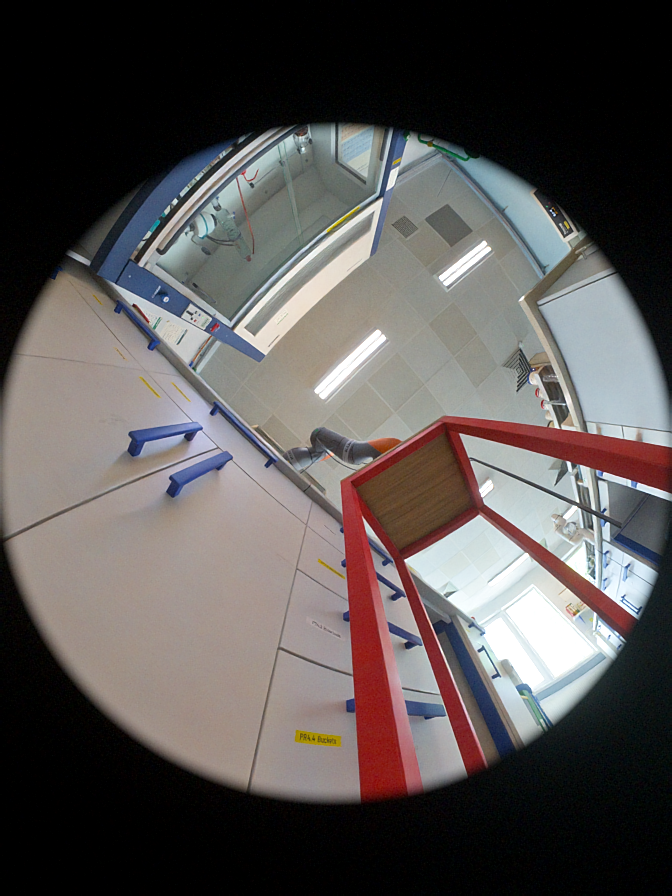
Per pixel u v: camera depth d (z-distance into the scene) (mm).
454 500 576
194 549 217
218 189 371
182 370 506
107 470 178
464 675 589
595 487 643
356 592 199
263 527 358
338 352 2281
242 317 1204
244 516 339
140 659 96
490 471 2762
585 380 447
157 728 68
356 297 2069
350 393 2437
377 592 204
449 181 1434
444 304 2063
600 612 172
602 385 398
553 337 459
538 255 1583
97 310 317
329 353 2284
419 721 210
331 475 2761
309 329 2193
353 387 2414
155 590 147
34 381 132
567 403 549
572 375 484
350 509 382
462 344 2216
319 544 462
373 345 2218
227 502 329
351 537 300
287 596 275
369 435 2598
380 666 116
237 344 1317
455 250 1806
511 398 2413
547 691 1736
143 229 330
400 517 591
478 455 2681
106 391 237
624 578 634
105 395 232
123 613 110
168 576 167
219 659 142
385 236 1792
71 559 101
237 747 88
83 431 172
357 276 1982
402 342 2238
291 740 115
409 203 1608
